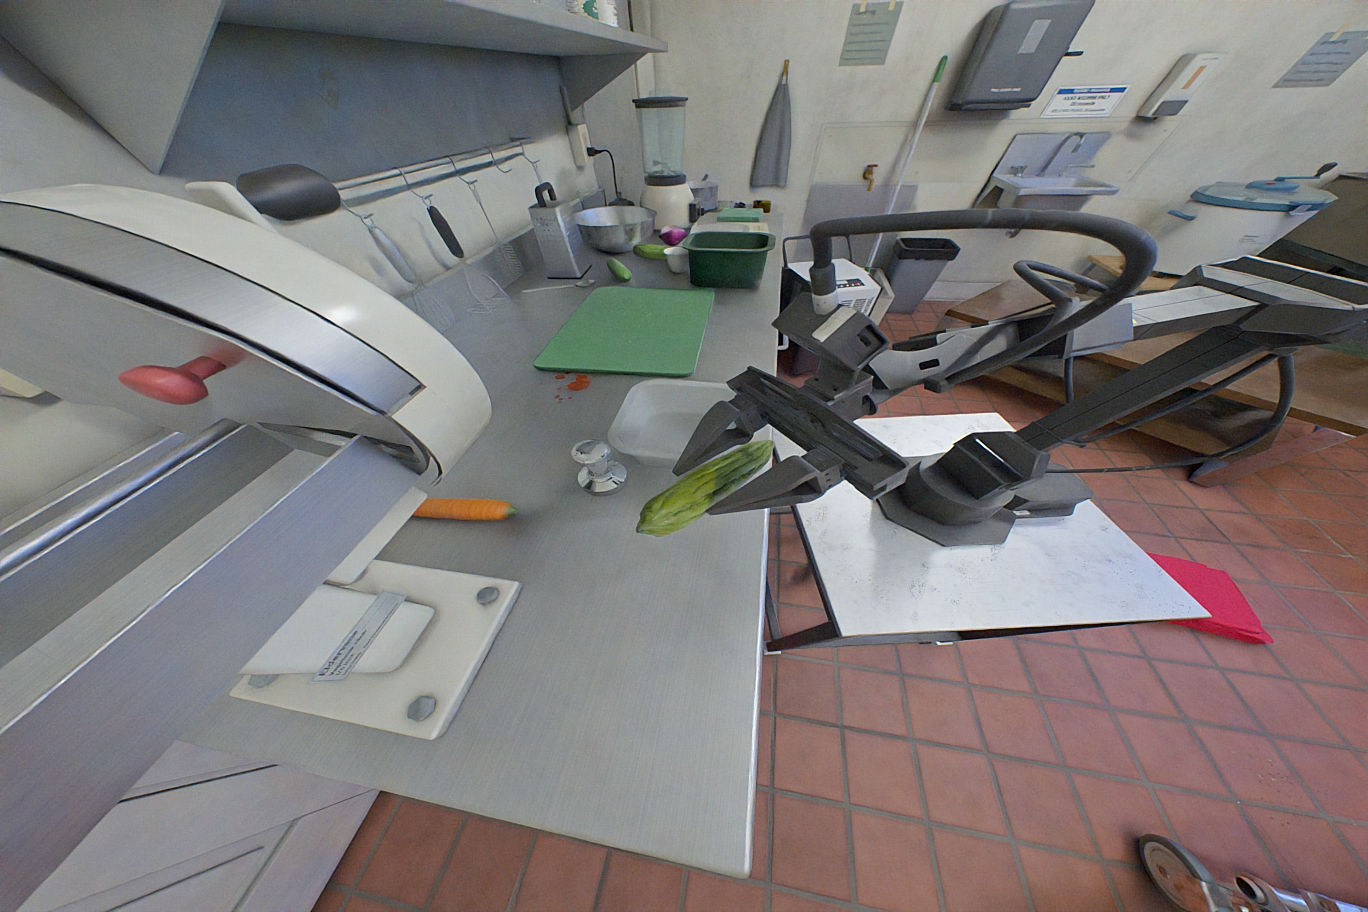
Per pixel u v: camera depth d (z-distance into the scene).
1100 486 1.410
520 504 0.440
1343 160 1.728
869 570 0.527
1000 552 0.541
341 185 0.522
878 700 0.945
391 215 0.662
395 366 0.209
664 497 0.229
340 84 0.556
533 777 0.265
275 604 0.200
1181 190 1.907
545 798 0.257
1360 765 0.834
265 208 0.237
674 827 0.245
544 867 0.757
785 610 1.112
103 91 0.338
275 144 0.495
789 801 0.817
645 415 0.552
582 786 0.261
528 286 0.927
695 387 0.600
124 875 0.463
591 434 0.525
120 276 0.145
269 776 0.608
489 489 0.458
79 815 0.145
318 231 0.558
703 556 0.385
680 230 1.079
